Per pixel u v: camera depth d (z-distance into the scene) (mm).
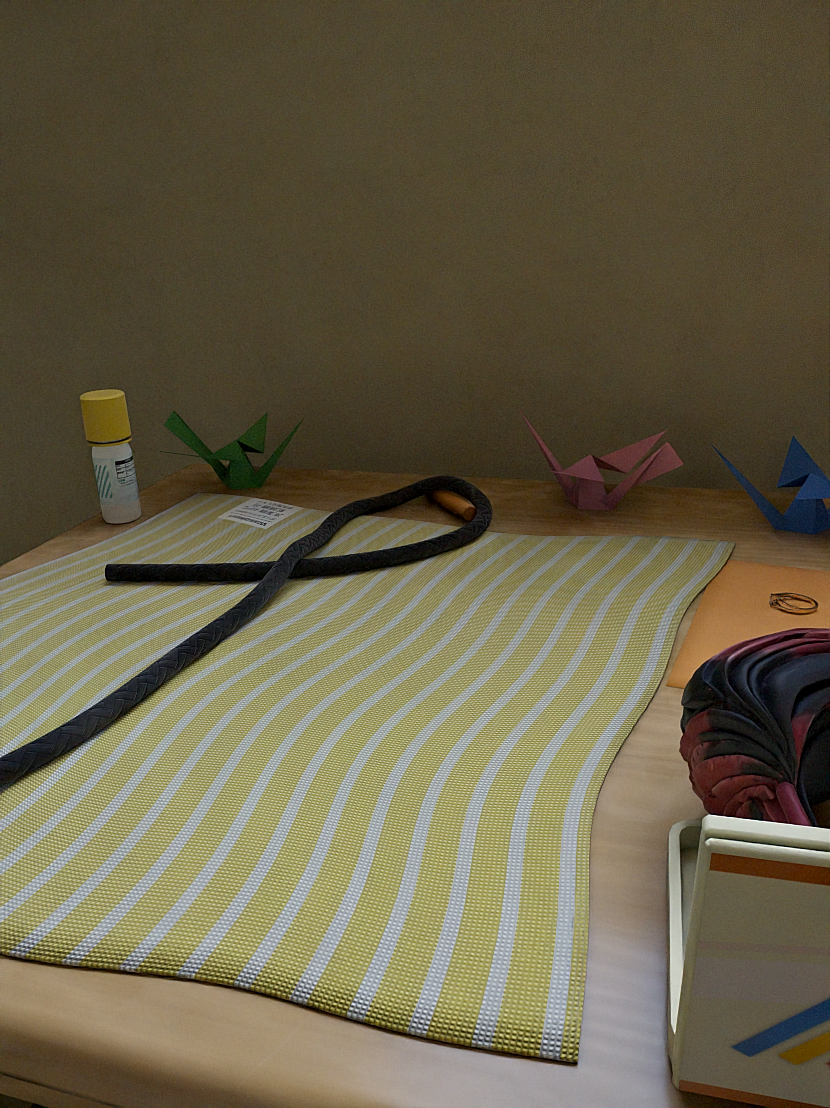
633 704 390
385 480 716
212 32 712
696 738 284
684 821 300
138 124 756
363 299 753
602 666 422
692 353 692
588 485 628
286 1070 235
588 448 742
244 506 665
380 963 264
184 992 259
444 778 346
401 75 682
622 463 638
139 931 279
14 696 419
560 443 748
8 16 756
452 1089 228
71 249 817
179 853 312
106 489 633
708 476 722
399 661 436
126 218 790
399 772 351
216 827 325
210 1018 251
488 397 752
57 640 472
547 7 638
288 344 788
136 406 856
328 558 535
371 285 747
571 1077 229
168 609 503
